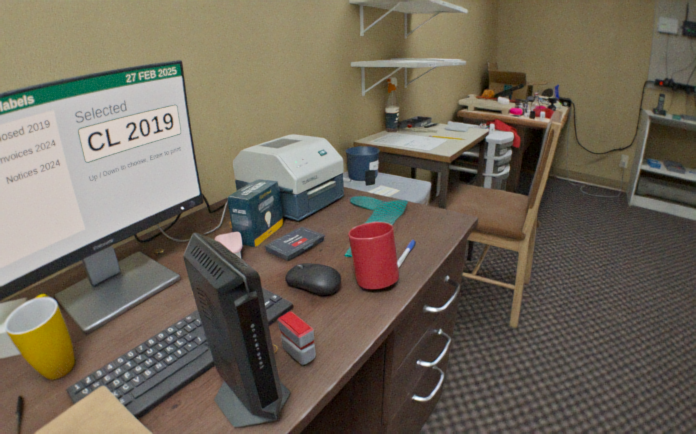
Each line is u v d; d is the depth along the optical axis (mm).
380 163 1866
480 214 1541
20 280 495
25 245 495
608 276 1865
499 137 2100
